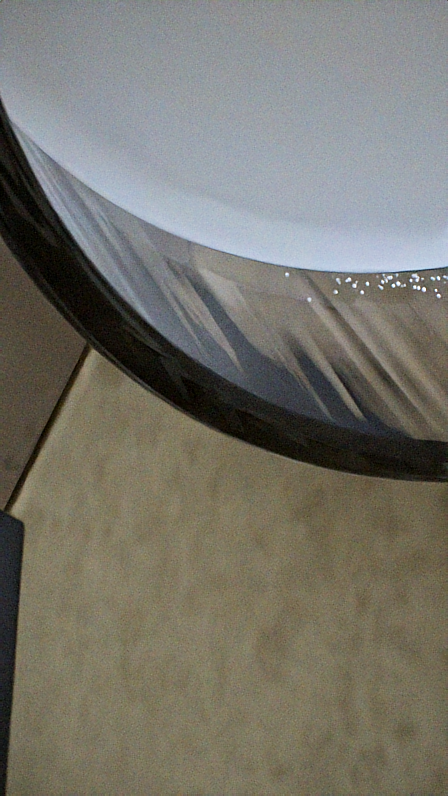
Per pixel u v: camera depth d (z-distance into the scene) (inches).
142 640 8.21
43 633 8.78
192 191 4.03
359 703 7.16
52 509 8.84
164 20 3.75
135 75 3.80
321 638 7.36
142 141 3.90
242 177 4.07
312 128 4.07
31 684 8.80
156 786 8.02
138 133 3.88
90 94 3.78
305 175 4.14
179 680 7.99
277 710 7.50
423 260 4.40
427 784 6.85
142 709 8.16
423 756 6.88
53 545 8.80
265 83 3.95
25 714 8.81
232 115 3.96
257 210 4.14
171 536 8.14
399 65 4.08
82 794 8.41
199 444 8.07
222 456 7.94
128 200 3.93
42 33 3.65
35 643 8.82
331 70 4.01
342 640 7.27
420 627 6.97
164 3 3.73
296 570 7.51
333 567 7.35
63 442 8.83
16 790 8.80
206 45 3.83
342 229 4.28
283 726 7.47
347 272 4.29
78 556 8.64
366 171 4.21
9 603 3.02
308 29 3.92
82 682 8.51
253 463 7.78
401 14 4.00
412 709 6.95
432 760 6.85
